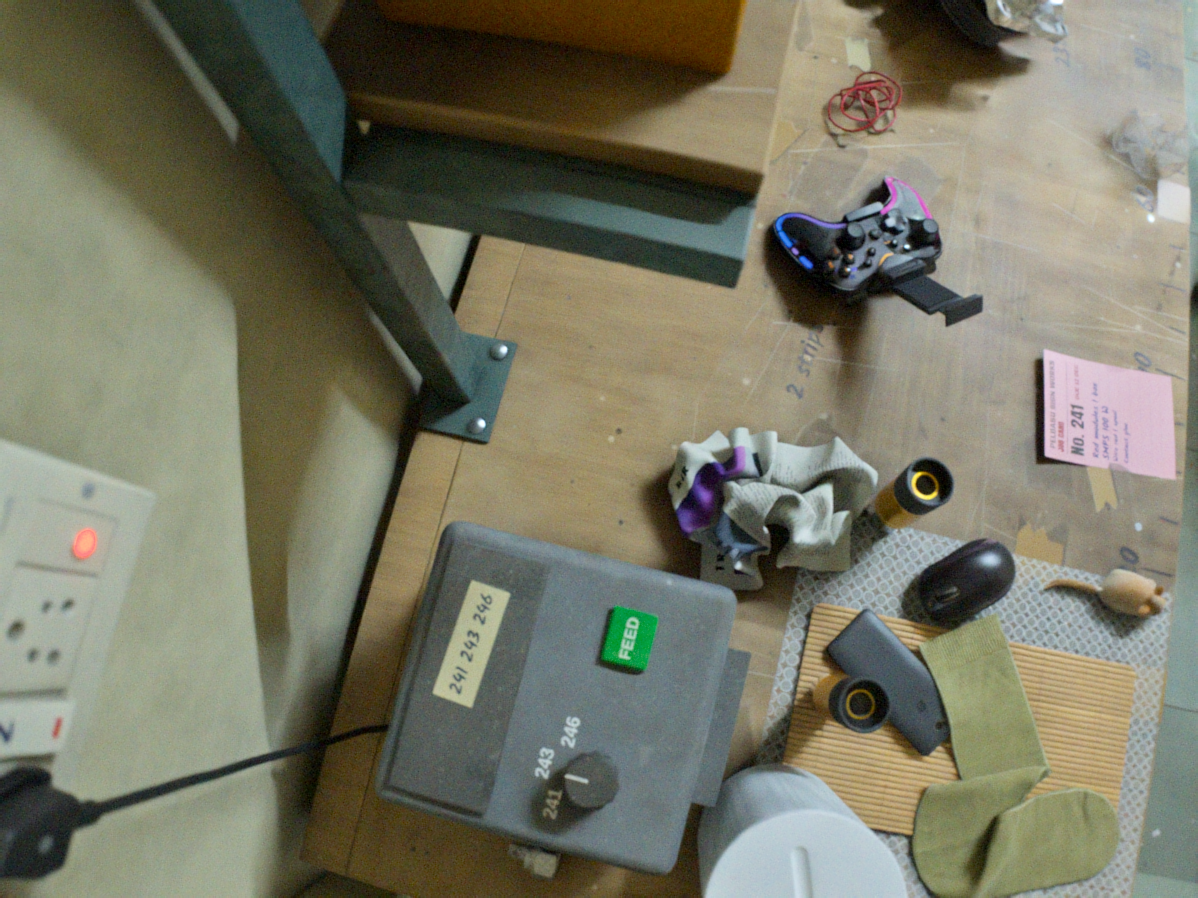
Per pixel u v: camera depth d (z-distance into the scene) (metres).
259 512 0.444
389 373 0.605
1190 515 1.430
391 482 0.673
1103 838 0.566
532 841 0.443
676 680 0.460
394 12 0.321
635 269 0.689
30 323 0.238
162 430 0.331
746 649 0.615
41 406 0.253
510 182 0.327
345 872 0.580
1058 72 0.739
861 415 0.656
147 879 0.385
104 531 0.254
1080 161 0.713
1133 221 0.698
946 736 0.584
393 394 0.626
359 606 0.662
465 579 0.471
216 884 0.473
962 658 0.602
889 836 0.580
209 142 0.309
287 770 0.568
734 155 0.308
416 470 0.651
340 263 0.417
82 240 0.252
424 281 0.473
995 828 0.559
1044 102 0.730
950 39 0.748
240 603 0.444
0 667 0.212
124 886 0.362
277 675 0.518
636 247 0.328
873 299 0.680
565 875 0.578
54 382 0.257
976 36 0.716
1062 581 0.614
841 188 0.706
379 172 0.330
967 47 0.745
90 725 0.316
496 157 0.330
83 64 0.228
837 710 0.504
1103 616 0.614
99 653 0.262
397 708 0.461
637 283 0.686
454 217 0.340
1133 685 0.596
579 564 0.477
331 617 0.600
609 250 0.337
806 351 0.669
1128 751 0.588
